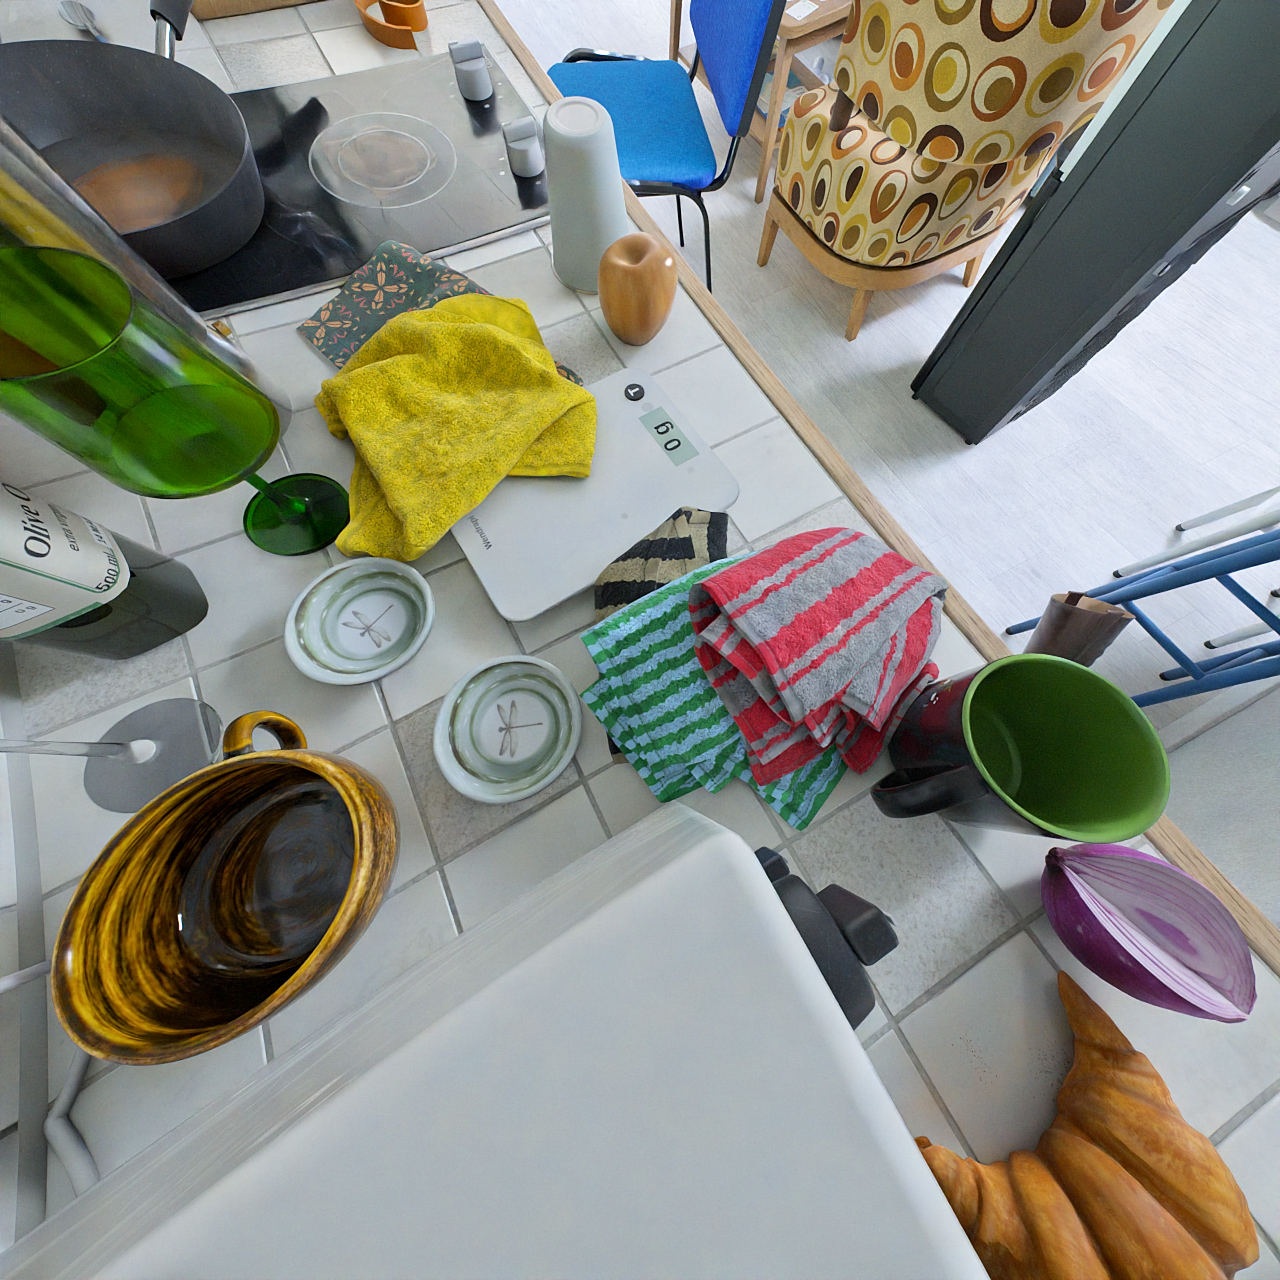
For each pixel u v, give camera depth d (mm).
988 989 286
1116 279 1103
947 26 1087
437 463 359
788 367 1657
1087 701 271
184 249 439
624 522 370
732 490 382
